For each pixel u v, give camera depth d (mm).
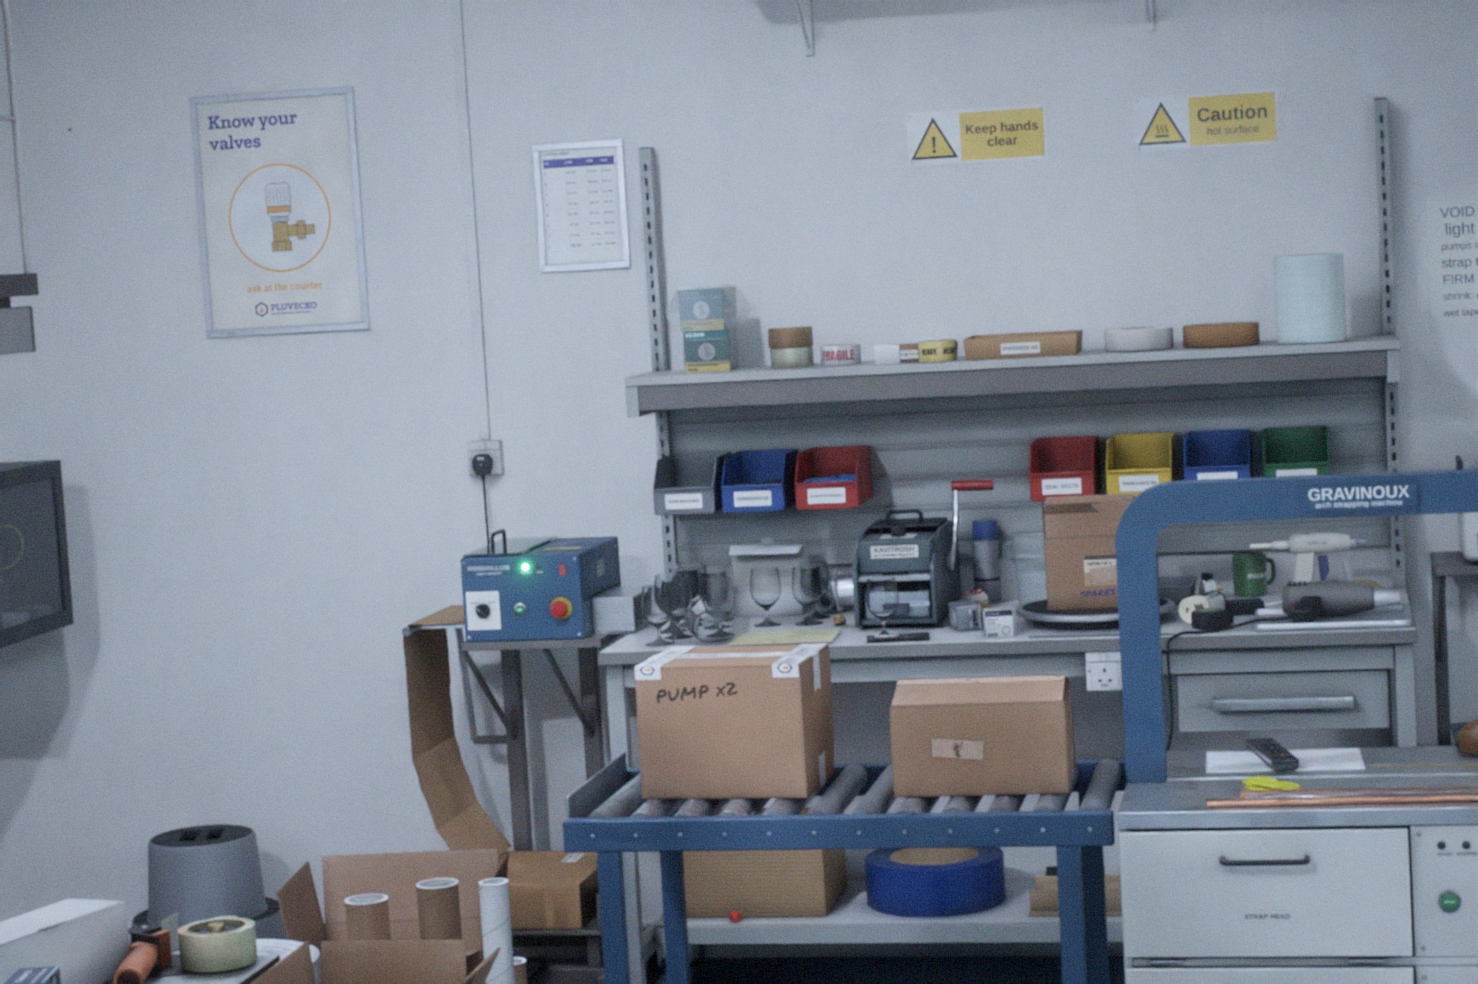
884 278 6801
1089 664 6050
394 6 6987
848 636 6294
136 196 7177
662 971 6939
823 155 6802
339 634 7182
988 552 6703
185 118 7129
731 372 6567
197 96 7117
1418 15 6485
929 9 6715
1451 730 6312
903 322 6802
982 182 6730
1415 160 6518
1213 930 4694
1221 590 6709
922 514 6518
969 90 6714
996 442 6738
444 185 7006
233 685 7256
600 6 6879
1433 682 6628
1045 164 6694
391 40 6997
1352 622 5958
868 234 6799
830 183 6805
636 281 6929
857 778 5205
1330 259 6278
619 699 6304
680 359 6926
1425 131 6507
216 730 7278
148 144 7157
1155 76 6621
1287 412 6596
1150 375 6352
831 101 6785
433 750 6771
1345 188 6557
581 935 6938
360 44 7014
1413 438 6581
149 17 7122
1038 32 6667
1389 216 6480
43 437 7296
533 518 7044
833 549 6853
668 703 5042
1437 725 6533
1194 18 6589
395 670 7160
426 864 6286
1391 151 6527
